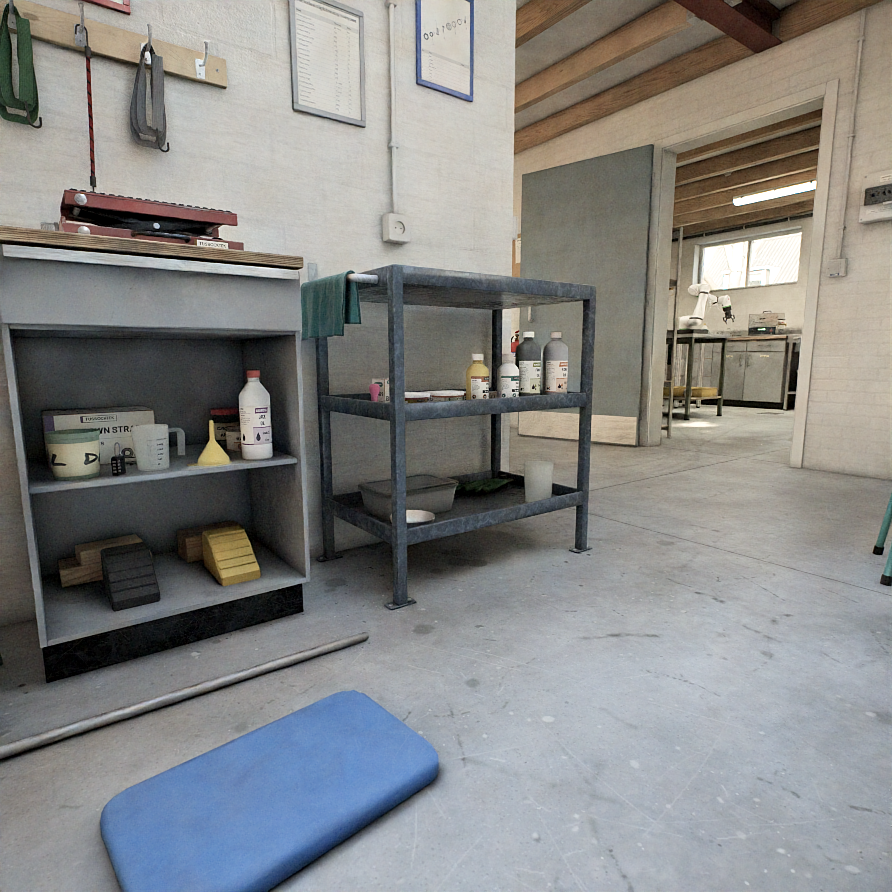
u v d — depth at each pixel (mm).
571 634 1349
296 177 1698
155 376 1531
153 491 1564
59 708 1074
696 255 8206
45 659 1150
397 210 1910
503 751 950
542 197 4328
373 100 1811
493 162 2122
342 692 1066
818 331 3193
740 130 3514
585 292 1776
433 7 1885
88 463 1149
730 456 3728
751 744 964
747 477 3081
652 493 2733
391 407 1430
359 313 1429
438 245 2024
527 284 1628
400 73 1855
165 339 1534
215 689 1133
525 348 1767
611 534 2107
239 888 674
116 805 795
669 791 861
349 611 1478
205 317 1183
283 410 1430
